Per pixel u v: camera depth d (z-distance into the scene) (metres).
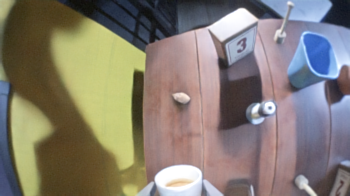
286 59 0.190
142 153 0.441
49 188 0.129
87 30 0.263
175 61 0.289
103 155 0.294
